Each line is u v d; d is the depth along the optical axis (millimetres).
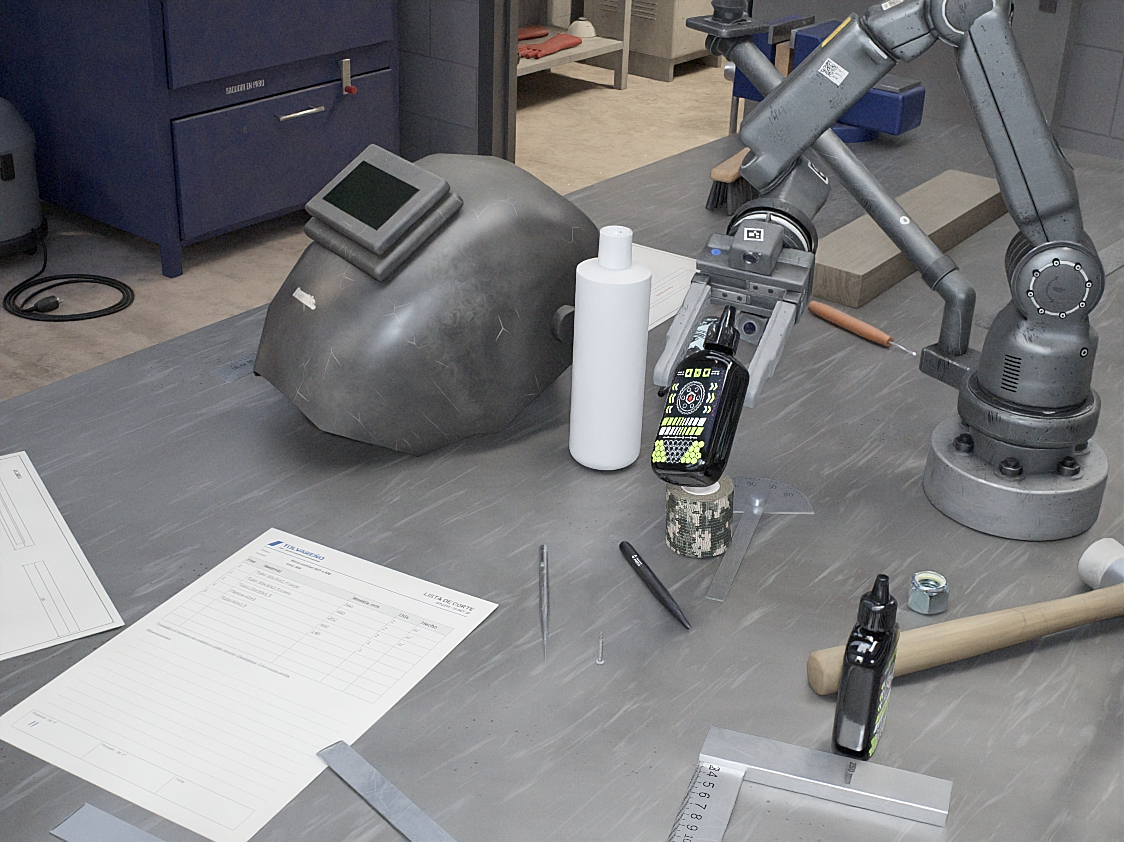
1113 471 1313
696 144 5397
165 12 3775
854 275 1617
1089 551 1126
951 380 1300
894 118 2156
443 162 1300
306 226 1294
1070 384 1171
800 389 1442
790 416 1389
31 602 1075
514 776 927
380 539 1172
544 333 1280
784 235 1099
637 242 1793
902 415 1399
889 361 1508
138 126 3966
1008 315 1197
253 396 1389
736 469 1293
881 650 908
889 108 2156
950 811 910
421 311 1219
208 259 4219
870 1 3628
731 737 949
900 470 1302
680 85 6156
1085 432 1186
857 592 1126
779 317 1062
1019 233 1185
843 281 1628
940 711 999
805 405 1411
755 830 891
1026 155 1102
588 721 978
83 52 4013
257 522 1188
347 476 1259
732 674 1029
